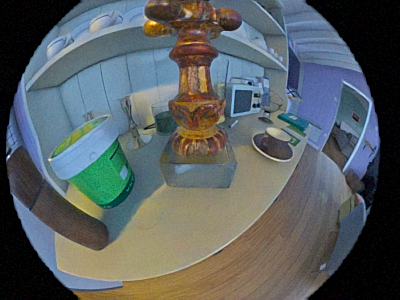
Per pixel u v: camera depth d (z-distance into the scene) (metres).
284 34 0.197
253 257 0.477
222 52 0.338
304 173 1.034
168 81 0.336
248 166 0.192
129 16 0.099
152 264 0.071
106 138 0.100
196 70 0.090
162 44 0.217
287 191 0.907
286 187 0.953
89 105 0.228
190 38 0.065
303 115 1.533
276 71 0.439
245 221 0.112
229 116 0.414
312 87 1.017
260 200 0.133
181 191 0.162
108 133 0.104
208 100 0.103
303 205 0.689
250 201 0.135
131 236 0.099
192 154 0.136
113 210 0.127
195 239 0.101
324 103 0.891
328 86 0.611
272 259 0.395
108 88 0.241
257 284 0.242
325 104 0.875
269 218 0.731
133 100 0.313
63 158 0.053
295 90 0.718
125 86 0.271
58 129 0.139
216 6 0.152
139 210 0.133
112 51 0.148
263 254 0.469
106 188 0.110
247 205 0.131
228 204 0.137
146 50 0.229
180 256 0.083
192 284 0.355
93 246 0.056
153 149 0.258
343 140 1.020
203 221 0.121
